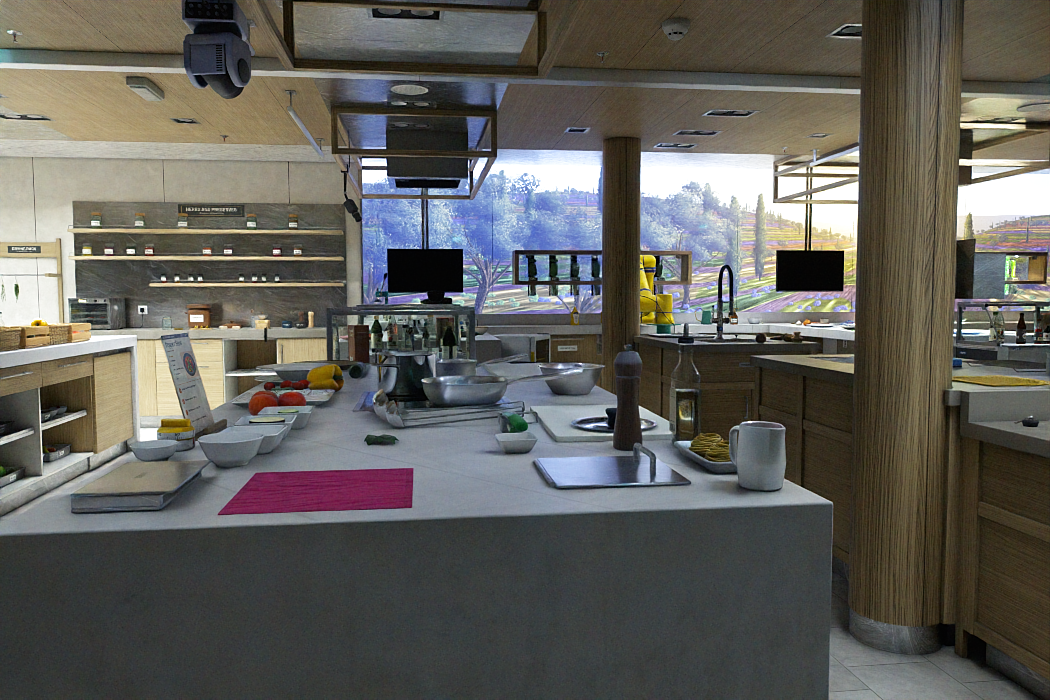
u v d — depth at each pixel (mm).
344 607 1048
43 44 3959
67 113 5432
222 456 1348
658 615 1104
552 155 7723
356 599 1050
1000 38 3919
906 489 2662
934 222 2598
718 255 8594
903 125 2599
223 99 5065
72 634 1007
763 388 4129
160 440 1464
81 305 7607
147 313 7912
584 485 1208
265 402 1917
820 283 8474
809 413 3644
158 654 1022
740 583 1116
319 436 1676
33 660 1003
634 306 6408
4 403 4794
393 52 4108
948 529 2682
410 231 8168
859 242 2766
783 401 3903
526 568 1076
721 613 1115
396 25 3701
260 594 1034
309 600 1042
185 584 1021
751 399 5307
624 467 1331
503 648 1079
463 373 2530
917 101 2579
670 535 1098
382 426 1803
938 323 2626
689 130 6043
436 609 1064
